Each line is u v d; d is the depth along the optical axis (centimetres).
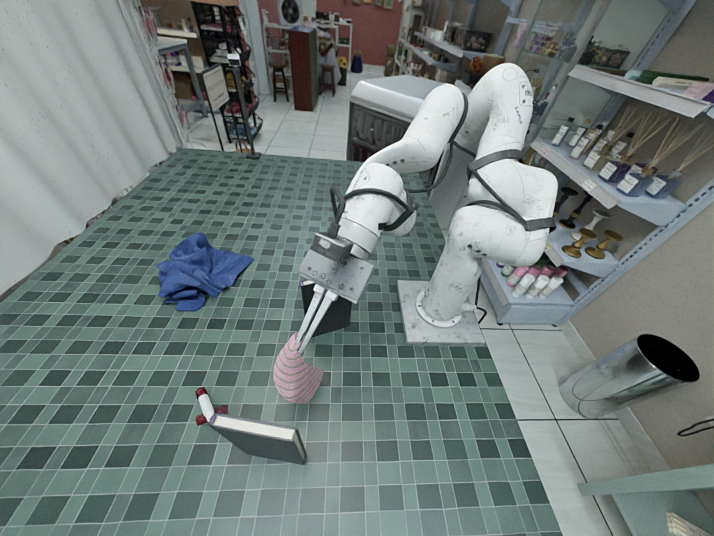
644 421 117.7
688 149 106.5
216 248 81.6
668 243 111.8
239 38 268.2
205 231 86.7
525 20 197.7
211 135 319.5
